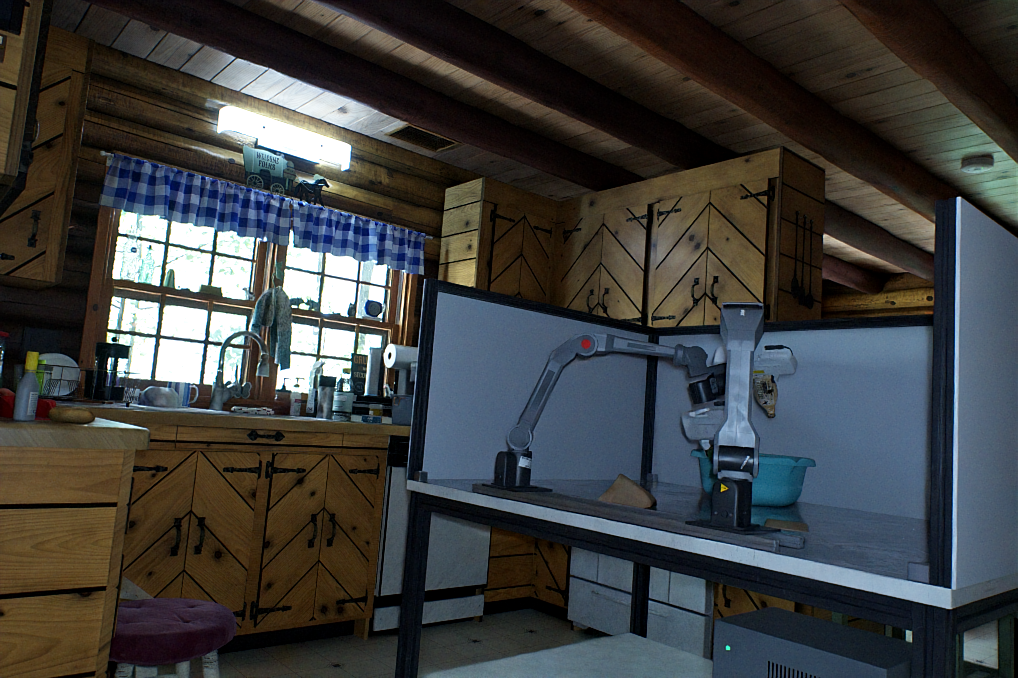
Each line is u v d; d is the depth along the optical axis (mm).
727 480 1377
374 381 3705
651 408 2815
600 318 2638
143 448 1416
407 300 4040
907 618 1114
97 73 3115
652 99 3244
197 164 3350
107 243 3090
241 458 2791
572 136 3733
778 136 3537
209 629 1724
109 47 3131
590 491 2168
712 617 2971
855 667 1577
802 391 2403
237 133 3461
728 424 1413
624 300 3794
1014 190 4018
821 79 2948
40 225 2604
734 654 1786
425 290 2165
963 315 1116
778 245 3188
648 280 3721
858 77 2910
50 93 2636
